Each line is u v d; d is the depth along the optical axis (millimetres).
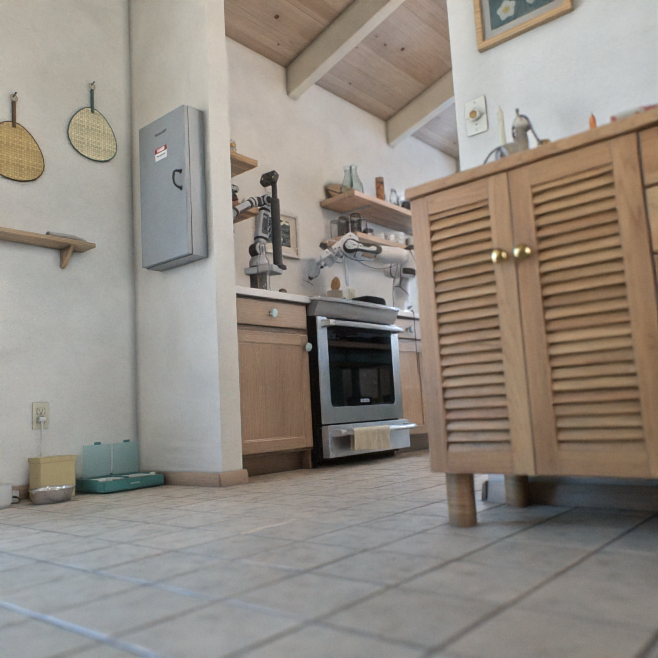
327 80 4719
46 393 2831
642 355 1239
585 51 1803
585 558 1173
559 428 1349
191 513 1996
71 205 3037
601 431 1289
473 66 2035
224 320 2832
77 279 3012
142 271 3205
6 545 1644
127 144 3322
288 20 4091
